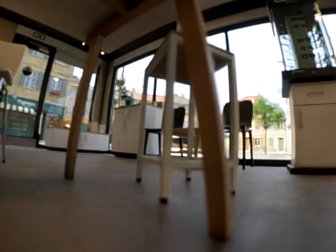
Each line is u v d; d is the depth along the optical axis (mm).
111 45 841
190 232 296
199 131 319
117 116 2955
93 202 423
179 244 249
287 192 576
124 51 3859
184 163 513
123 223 318
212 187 289
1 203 263
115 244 231
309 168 1034
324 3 1507
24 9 473
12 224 203
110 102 4120
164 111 515
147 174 1069
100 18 622
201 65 333
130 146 2654
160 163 506
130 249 223
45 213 289
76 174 804
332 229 221
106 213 360
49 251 171
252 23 2253
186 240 264
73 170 671
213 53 611
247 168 1696
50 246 183
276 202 462
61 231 235
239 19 2339
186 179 900
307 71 1076
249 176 1088
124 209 403
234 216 376
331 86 1001
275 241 232
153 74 868
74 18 599
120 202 456
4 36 2140
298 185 689
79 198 437
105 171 1035
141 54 3663
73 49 3494
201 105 323
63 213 312
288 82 1241
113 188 615
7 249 139
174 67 529
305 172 1048
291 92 1233
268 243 229
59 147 2781
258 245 228
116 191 576
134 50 3790
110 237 252
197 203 493
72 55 3488
